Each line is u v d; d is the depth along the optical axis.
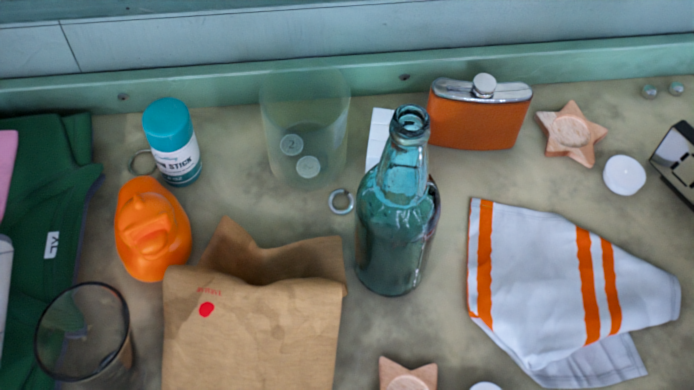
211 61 0.765
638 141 0.768
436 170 0.748
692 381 0.623
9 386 0.595
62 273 0.656
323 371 0.602
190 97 0.781
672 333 0.647
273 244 0.699
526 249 0.690
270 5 0.695
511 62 0.777
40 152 0.730
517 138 0.771
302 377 0.599
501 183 0.738
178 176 0.717
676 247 0.696
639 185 0.720
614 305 0.642
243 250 0.666
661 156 0.720
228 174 0.747
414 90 0.804
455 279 0.676
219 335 0.598
